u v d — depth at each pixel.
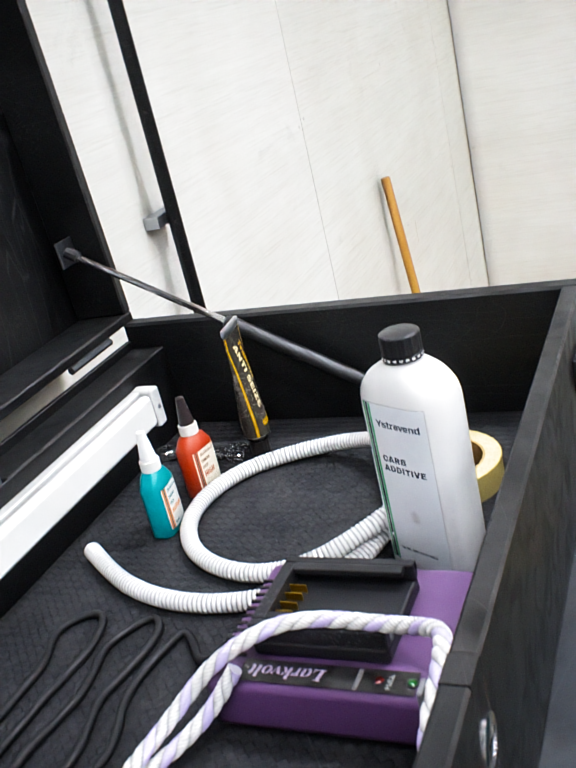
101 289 1.082
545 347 0.755
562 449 0.722
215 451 1.003
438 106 2.928
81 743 0.632
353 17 2.231
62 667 0.725
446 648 0.469
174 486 0.876
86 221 1.048
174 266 1.418
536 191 3.269
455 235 3.045
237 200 1.622
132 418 0.964
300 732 0.604
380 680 0.565
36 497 0.829
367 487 0.874
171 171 1.424
